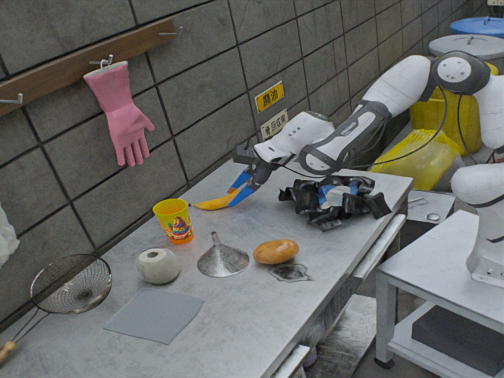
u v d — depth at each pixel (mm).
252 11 1729
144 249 1382
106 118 1320
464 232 1527
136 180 1467
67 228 1296
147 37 1343
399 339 1650
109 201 1398
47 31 1108
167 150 1547
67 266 1263
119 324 1139
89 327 1141
